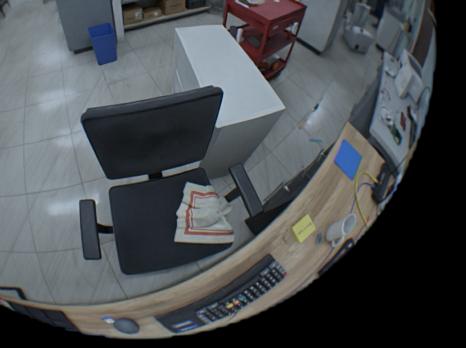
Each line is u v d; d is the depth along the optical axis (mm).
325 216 223
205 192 643
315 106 1275
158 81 1927
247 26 1762
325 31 1800
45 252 586
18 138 1341
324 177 350
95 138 506
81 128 1478
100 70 2120
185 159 655
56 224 780
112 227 578
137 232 515
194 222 518
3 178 997
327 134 1045
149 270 368
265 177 949
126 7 2768
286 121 1302
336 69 1675
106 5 2250
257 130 706
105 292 394
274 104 673
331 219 196
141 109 493
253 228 623
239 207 819
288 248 200
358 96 1219
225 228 466
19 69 2167
